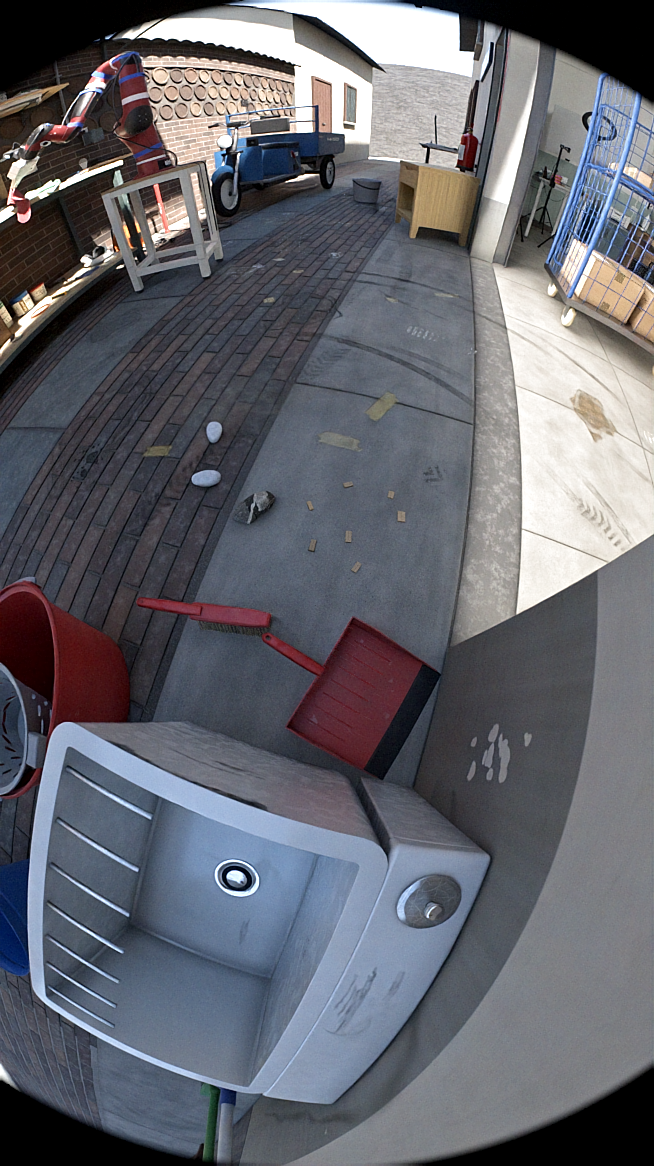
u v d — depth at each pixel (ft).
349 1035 0.569
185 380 3.183
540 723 0.955
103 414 3.082
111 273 4.829
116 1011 0.646
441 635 2.288
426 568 2.447
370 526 2.559
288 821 0.921
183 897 1.616
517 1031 0.248
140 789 1.590
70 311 4.280
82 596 2.411
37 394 3.365
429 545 2.505
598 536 2.534
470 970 0.584
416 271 4.164
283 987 0.973
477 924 0.720
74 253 4.162
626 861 0.380
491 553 2.482
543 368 3.315
